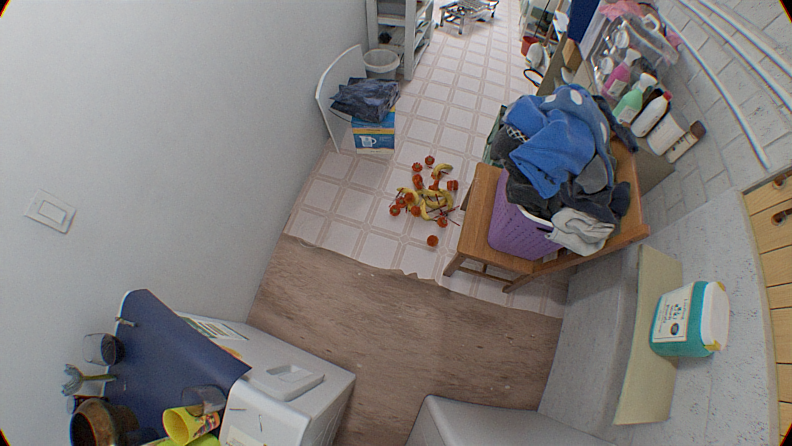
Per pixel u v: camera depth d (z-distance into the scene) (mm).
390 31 1897
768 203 271
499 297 1432
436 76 2088
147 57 410
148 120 507
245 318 1361
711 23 382
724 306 301
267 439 414
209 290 1008
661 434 367
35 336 226
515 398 1207
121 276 518
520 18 2516
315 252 1534
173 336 497
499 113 1450
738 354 256
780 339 183
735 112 360
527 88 2081
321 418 601
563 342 1257
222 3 550
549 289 1438
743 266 309
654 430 399
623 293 891
